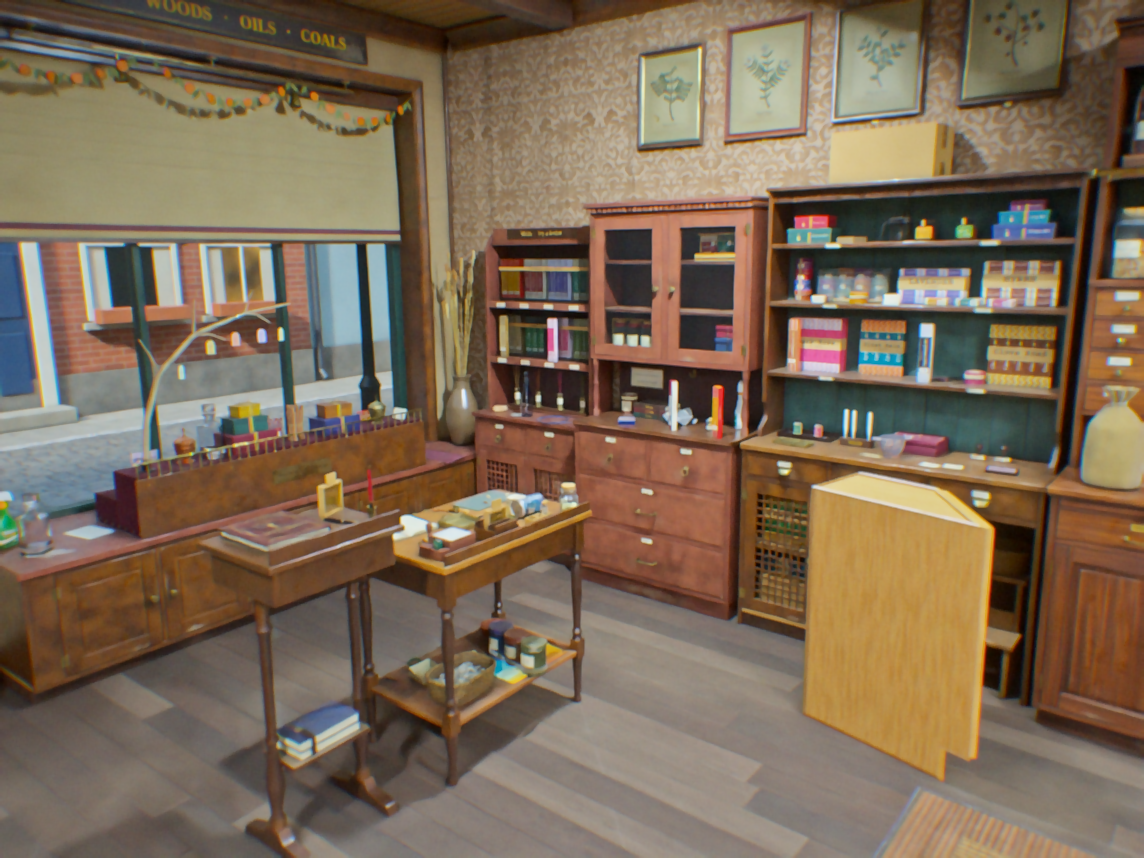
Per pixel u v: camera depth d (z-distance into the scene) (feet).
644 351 13.879
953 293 11.436
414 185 16.655
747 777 9.386
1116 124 9.685
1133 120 9.789
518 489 15.951
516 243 15.709
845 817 8.740
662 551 13.728
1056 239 10.298
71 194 12.413
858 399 12.707
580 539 10.523
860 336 12.539
